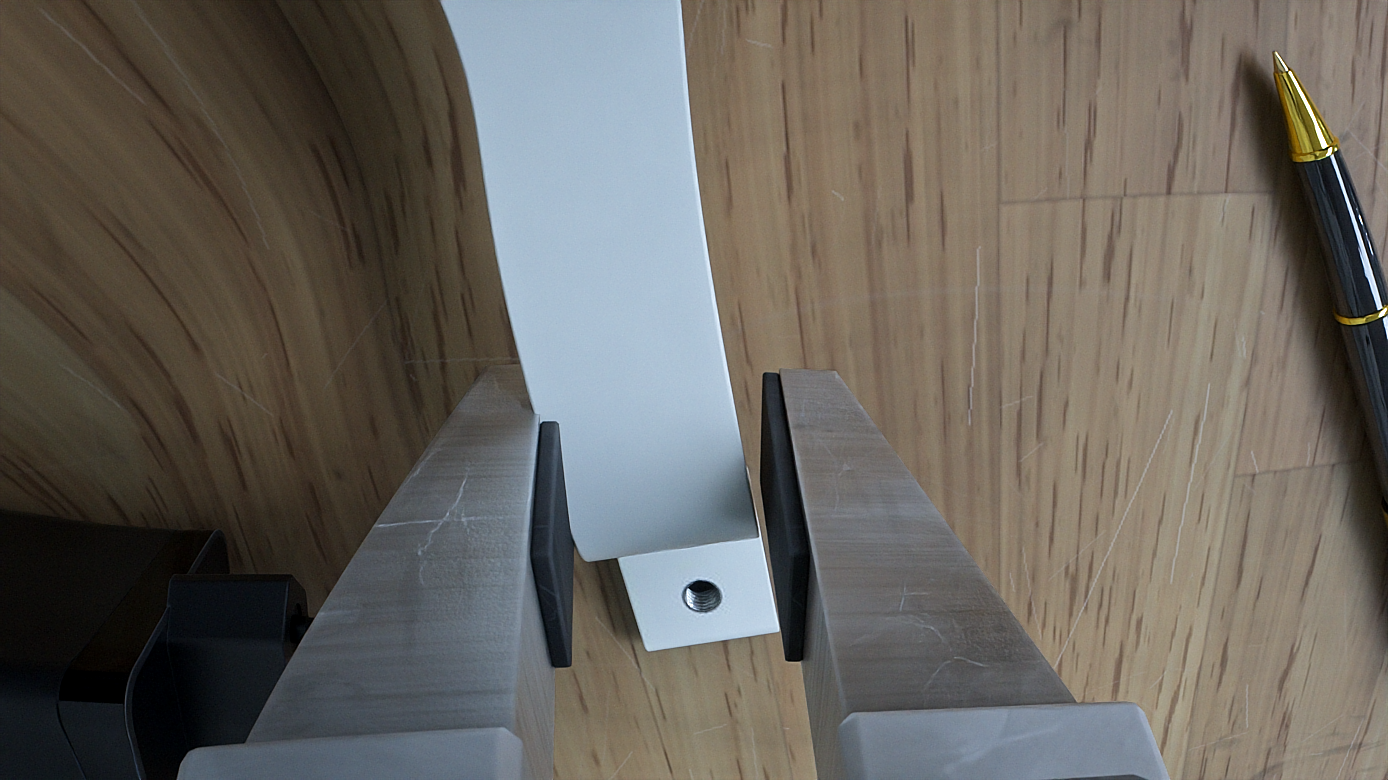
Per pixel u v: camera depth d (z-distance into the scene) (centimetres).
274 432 13.0
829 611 9.9
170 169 10.8
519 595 9.3
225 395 12.4
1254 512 18.4
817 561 10.3
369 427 13.5
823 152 12.8
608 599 16.4
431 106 10.9
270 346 12.2
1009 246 14.3
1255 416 17.1
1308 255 15.4
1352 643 21.2
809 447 11.4
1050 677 9.9
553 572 10.1
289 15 10.2
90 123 10.6
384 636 8.7
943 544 10.8
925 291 14.4
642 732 18.2
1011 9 12.0
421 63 10.6
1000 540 17.4
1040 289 14.8
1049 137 13.4
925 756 8.6
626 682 17.5
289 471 13.5
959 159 13.3
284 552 14.3
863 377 15.0
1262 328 16.0
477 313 13.0
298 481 13.7
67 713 10.3
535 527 10.0
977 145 13.2
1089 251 14.6
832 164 13.0
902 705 9.3
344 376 12.9
